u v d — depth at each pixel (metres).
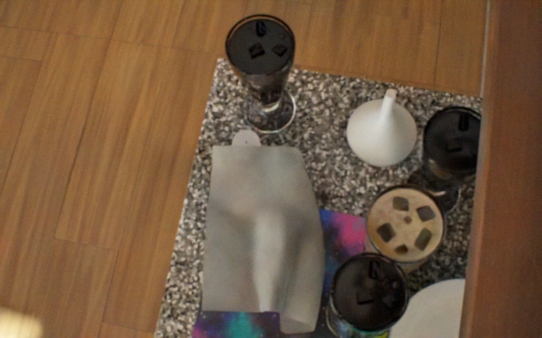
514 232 0.374
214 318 0.905
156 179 1.928
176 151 1.952
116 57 2.058
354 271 0.735
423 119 0.983
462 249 0.921
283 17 2.075
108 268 1.852
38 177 1.945
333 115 0.991
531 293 0.363
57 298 1.831
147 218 1.893
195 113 1.987
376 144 0.937
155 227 1.884
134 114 1.994
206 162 0.977
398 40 2.034
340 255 0.924
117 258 1.861
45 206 1.916
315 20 2.067
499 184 0.383
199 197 0.961
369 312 0.721
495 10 0.422
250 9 2.089
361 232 0.934
